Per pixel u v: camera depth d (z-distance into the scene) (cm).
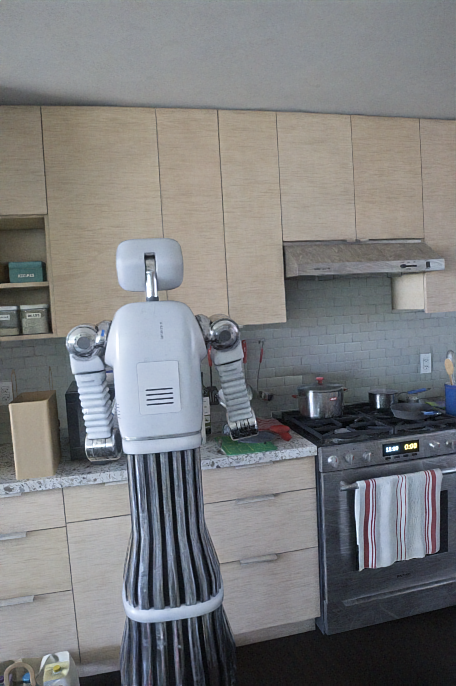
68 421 203.4
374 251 235.4
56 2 138.5
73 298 213.3
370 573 215.9
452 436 221.7
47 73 180.8
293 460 210.8
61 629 193.1
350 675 196.0
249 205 228.3
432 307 253.5
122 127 213.3
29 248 237.6
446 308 255.4
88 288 214.4
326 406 241.4
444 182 250.7
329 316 275.4
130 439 132.4
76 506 191.4
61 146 208.2
